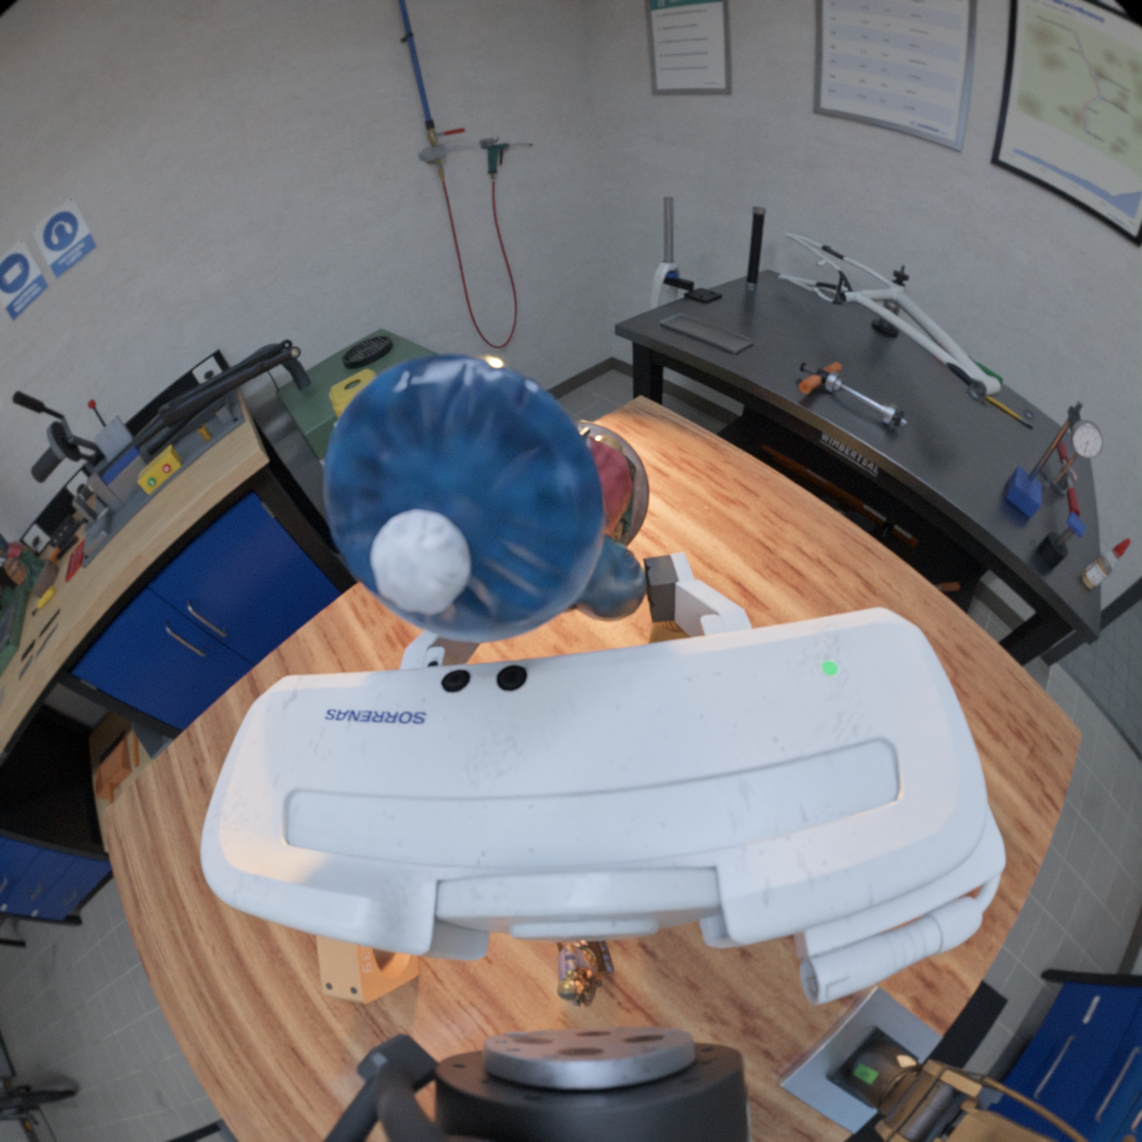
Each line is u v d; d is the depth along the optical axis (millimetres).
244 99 461
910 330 669
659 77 827
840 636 97
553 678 104
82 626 551
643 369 1017
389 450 59
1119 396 457
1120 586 666
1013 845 300
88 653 610
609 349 2173
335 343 1243
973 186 480
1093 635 379
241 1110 181
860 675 88
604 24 709
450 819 82
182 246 667
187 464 734
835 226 912
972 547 583
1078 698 939
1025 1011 399
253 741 97
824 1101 185
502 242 1355
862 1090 161
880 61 366
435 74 719
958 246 648
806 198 907
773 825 71
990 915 262
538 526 62
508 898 57
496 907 56
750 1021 277
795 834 66
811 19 367
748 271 1012
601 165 1323
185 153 473
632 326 928
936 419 675
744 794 77
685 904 57
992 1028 425
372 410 57
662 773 82
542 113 1022
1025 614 1094
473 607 70
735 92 738
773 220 1055
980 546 567
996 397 726
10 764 610
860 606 524
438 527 57
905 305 759
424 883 69
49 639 524
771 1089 219
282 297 1005
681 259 1461
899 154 575
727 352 830
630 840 75
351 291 1154
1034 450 612
